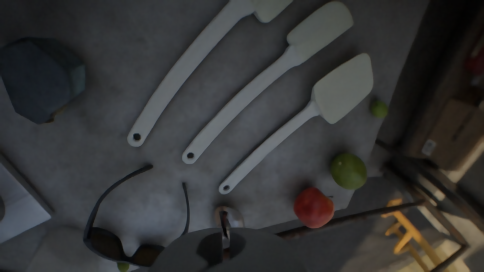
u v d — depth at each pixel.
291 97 0.133
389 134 0.696
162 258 0.066
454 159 0.366
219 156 0.178
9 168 0.070
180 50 0.073
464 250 0.530
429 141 0.426
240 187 0.228
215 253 0.110
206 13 0.054
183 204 0.219
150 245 0.254
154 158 0.150
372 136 0.194
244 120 0.148
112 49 0.054
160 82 0.090
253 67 0.100
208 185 0.208
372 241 2.094
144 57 0.068
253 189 0.238
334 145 0.201
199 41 0.068
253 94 0.119
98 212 0.169
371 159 0.857
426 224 2.443
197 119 0.132
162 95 0.097
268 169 0.215
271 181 0.234
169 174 0.174
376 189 1.145
